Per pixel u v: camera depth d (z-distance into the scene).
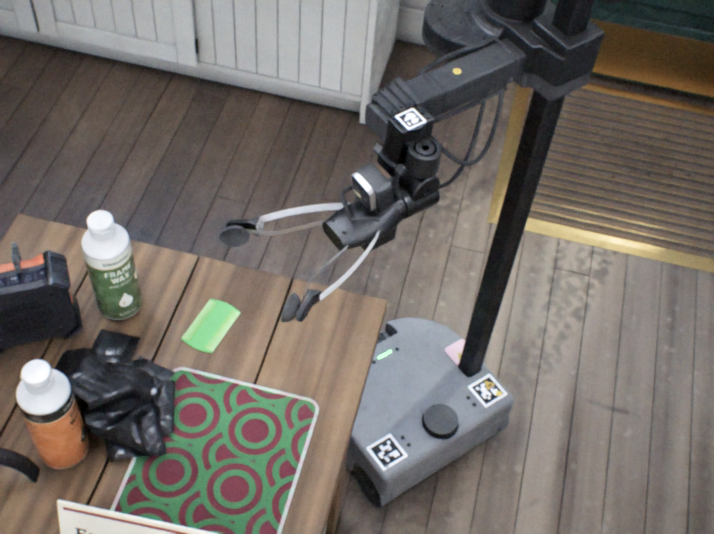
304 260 2.423
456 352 2.091
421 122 1.269
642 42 2.778
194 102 2.743
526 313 2.367
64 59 2.818
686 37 2.733
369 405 1.999
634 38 2.774
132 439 1.263
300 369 1.388
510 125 2.765
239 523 1.239
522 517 2.042
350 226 1.281
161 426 1.306
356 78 2.610
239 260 2.410
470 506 2.049
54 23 2.696
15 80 2.751
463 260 2.455
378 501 1.988
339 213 1.296
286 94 2.772
